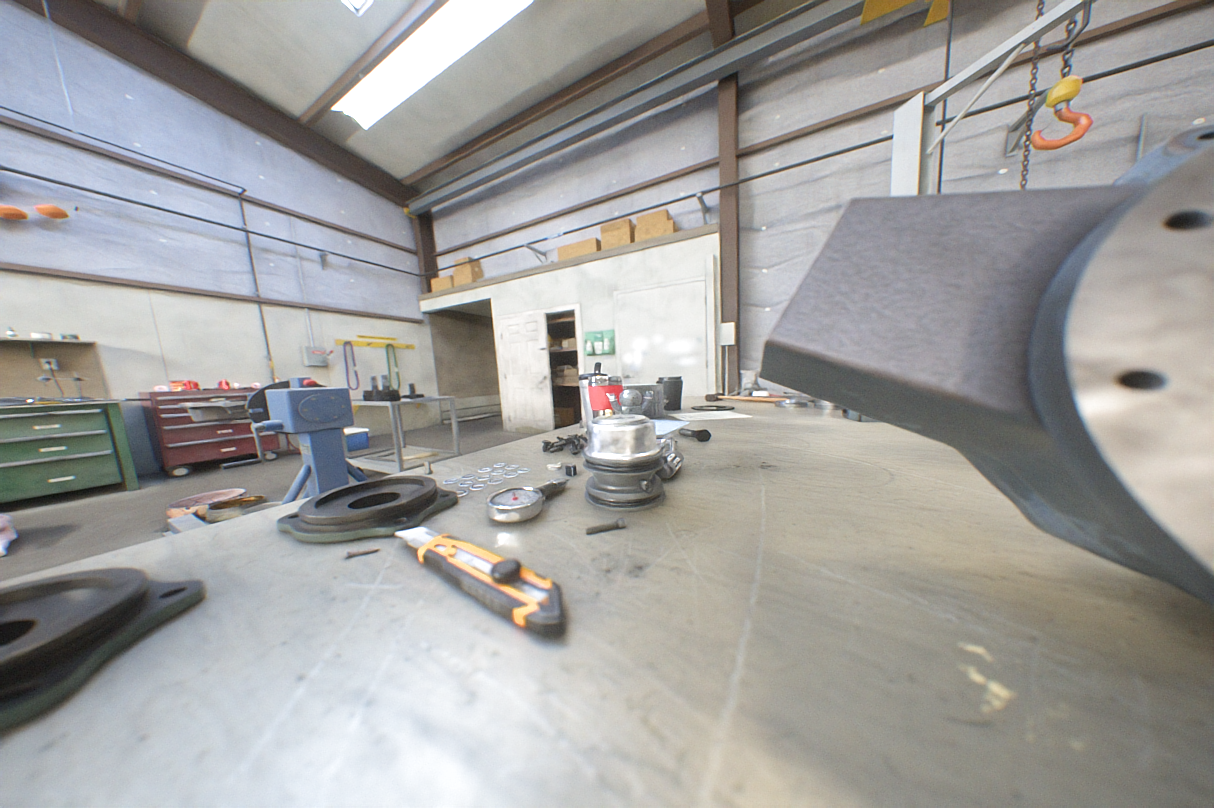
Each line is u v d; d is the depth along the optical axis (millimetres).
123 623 177
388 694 141
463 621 183
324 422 1437
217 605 203
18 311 2388
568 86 3277
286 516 315
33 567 1395
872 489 357
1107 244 125
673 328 3191
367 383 4417
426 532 271
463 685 144
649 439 331
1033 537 249
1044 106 2122
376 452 2723
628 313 3396
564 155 3838
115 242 2737
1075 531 179
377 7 2661
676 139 3222
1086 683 136
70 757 121
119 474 2364
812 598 192
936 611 178
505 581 196
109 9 2706
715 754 115
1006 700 130
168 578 234
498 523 304
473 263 4579
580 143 3704
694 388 3173
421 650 164
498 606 188
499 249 4502
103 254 2688
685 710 131
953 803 100
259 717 134
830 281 189
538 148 3537
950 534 258
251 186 3449
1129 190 147
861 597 191
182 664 160
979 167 2298
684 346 3163
